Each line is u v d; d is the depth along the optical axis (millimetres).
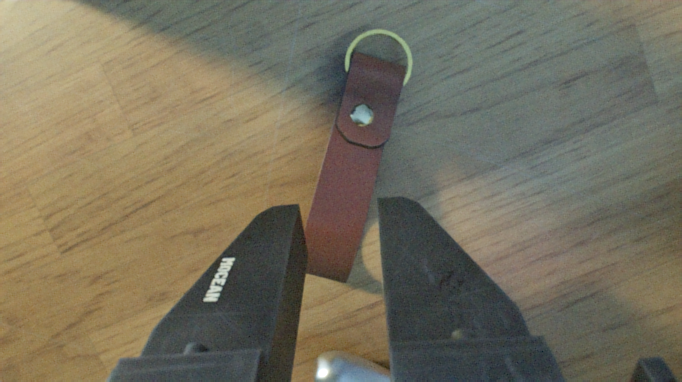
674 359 237
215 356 98
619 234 227
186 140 214
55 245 219
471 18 211
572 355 235
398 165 219
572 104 217
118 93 210
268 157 216
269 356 104
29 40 206
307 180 219
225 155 216
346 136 196
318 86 213
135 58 209
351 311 228
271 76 212
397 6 209
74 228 218
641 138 221
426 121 216
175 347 109
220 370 94
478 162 220
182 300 124
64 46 207
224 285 127
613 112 219
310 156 217
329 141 198
